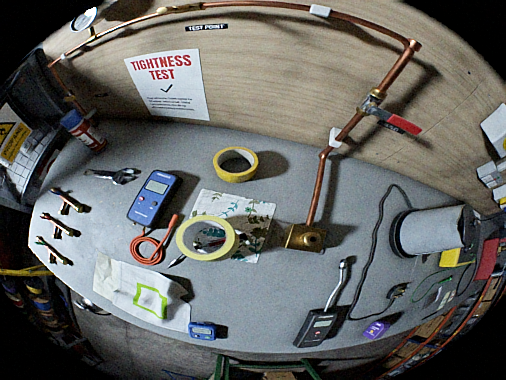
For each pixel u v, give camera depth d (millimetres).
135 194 376
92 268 283
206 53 207
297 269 337
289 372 436
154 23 103
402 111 233
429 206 421
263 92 302
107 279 278
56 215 320
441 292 277
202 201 381
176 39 163
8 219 776
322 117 337
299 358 687
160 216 351
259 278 325
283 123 393
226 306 291
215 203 382
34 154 361
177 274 314
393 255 354
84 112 365
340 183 424
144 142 434
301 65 211
